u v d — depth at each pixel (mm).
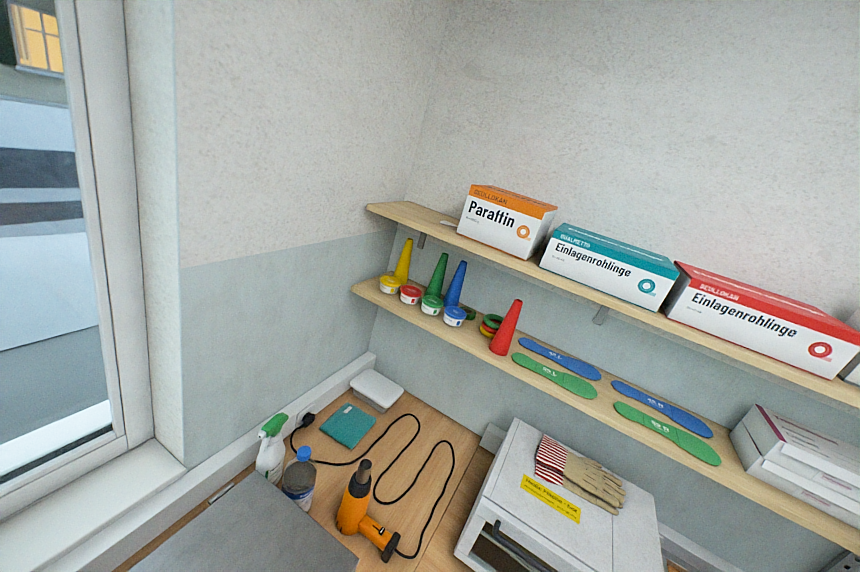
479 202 956
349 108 882
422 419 1406
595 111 961
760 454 813
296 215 876
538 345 1136
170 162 598
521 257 933
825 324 681
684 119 877
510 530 831
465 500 1133
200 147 614
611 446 1169
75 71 538
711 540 1093
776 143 811
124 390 809
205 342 794
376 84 931
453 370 1395
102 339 732
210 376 848
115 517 758
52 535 699
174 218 635
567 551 796
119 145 617
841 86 744
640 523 911
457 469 1233
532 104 1030
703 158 878
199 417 871
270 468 956
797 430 839
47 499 750
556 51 969
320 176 892
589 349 1125
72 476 786
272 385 1078
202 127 604
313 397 1247
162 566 675
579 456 1073
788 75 776
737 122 833
